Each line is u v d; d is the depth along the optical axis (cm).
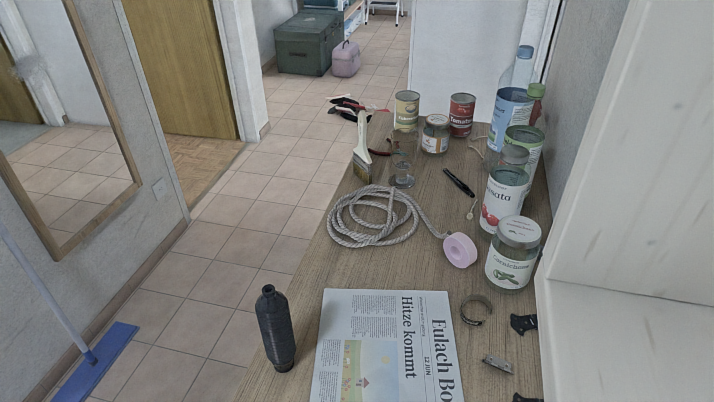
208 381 164.1
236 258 215.4
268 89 376.8
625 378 13.8
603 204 14.5
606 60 77.3
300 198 253.8
